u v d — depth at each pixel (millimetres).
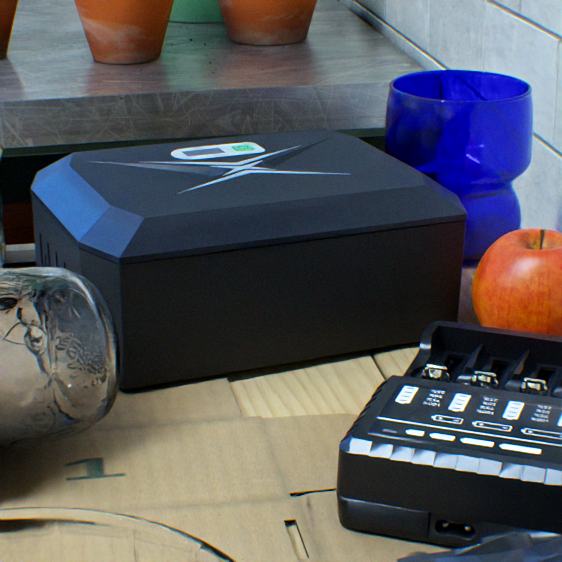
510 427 519
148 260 615
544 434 513
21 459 578
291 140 750
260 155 721
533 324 658
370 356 681
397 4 1279
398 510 510
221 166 700
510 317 661
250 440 593
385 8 1329
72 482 560
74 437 597
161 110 1124
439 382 557
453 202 678
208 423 609
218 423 609
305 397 639
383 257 664
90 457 580
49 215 675
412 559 468
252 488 555
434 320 690
